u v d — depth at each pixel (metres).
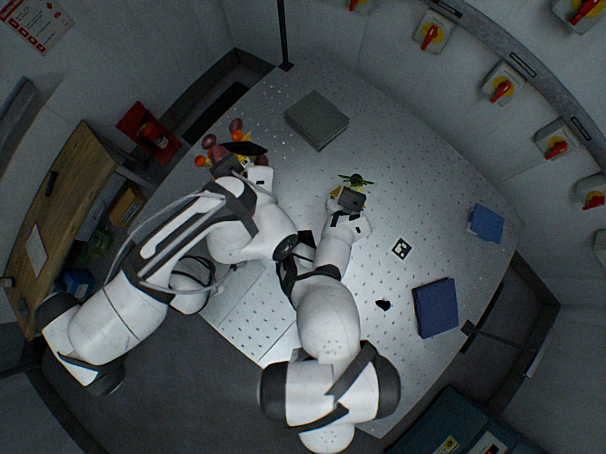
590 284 1.032
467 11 0.569
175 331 1.740
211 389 1.656
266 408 0.273
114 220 1.557
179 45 1.437
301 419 0.268
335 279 0.484
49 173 1.059
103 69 1.045
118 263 1.658
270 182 0.562
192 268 0.663
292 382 0.292
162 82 1.568
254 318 0.924
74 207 1.018
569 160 0.727
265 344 0.906
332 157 1.036
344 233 0.633
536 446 0.742
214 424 1.589
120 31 0.958
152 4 0.991
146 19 1.045
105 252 1.660
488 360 1.673
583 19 0.275
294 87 1.099
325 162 1.032
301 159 1.034
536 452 0.638
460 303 0.928
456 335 0.903
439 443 1.134
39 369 1.543
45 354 1.607
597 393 0.687
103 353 0.253
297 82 1.105
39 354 1.581
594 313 1.083
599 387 0.700
